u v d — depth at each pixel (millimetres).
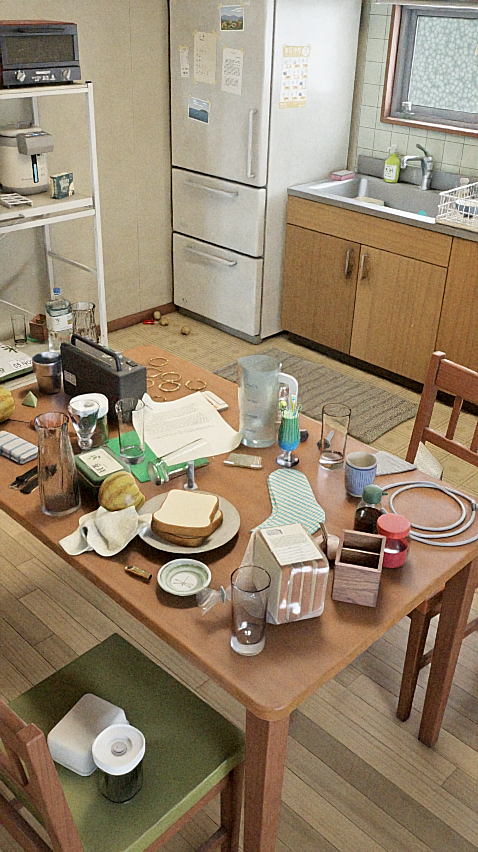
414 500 1691
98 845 1286
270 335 4232
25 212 3087
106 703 1480
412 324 3509
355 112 3988
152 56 3774
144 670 1612
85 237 3881
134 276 4194
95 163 3236
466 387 2061
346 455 1843
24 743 1017
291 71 3554
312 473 1772
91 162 3231
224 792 1530
